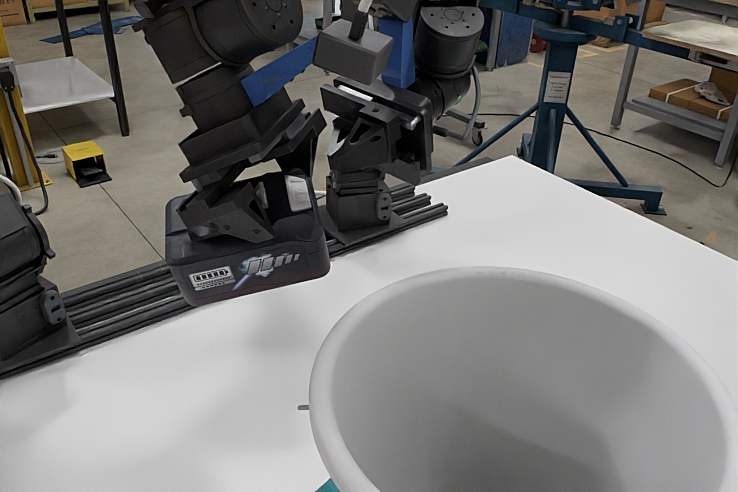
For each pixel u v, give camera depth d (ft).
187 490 2.234
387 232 3.744
